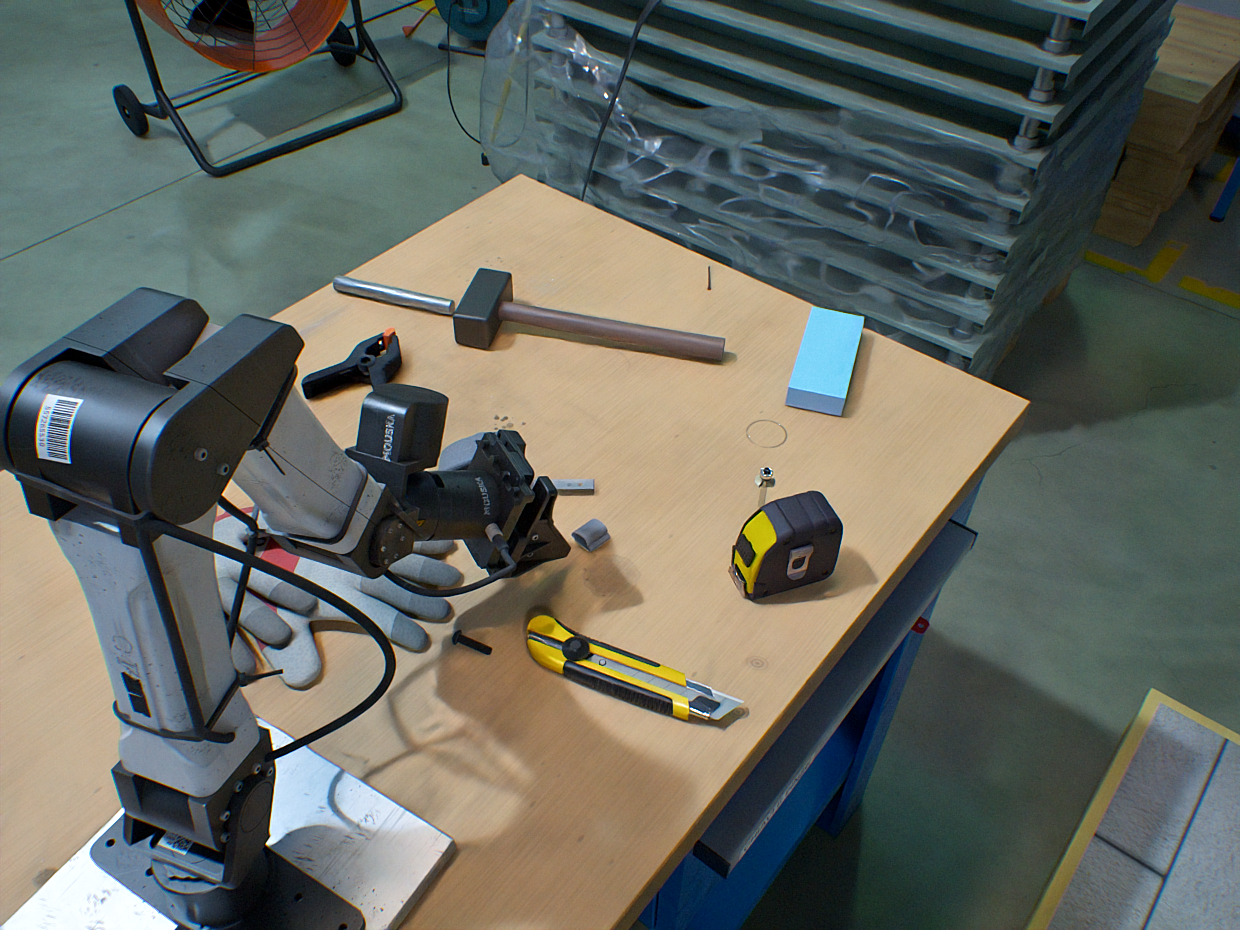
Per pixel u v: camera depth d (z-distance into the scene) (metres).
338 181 3.114
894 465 1.061
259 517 0.936
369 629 0.557
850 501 1.025
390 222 2.965
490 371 1.154
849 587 0.950
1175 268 2.870
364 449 0.770
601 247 1.328
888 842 1.704
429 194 3.074
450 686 0.869
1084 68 1.893
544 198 1.408
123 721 0.594
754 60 2.092
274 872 0.723
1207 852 1.567
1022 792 1.771
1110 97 2.082
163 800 0.633
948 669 1.941
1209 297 2.778
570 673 0.865
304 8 3.117
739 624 0.919
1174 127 2.678
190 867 0.657
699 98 2.175
